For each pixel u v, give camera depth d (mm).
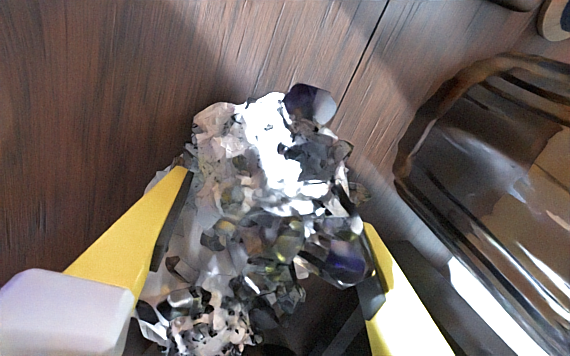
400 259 172
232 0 90
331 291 197
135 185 115
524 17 123
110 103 96
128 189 115
